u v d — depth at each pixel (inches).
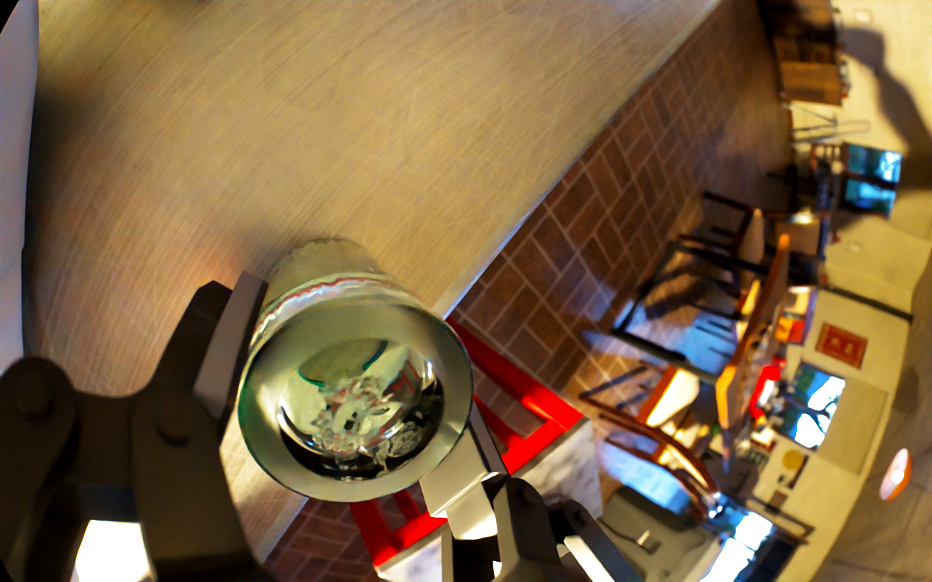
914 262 118.49
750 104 96.39
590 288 65.27
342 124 3.79
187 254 3.02
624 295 73.13
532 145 5.61
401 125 4.25
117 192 2.16
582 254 61.17
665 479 151.81
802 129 134.65
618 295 71.71
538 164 5.80
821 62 89.10
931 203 86.85
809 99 107.45
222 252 3.32
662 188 71.34
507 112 5.13
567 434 18.93
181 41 2.06
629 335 74.70
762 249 76.80
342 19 3.22
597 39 5.68
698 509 246.30
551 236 55.51
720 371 147.39
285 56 3.01
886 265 142.10
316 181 3.83
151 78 1.99
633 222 67.87
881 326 142.78
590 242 61.55
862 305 159.26
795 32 86.45
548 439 19.05
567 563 15.45
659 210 72.79
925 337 91.18
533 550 2.13
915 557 27.77
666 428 65.42
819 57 91.25
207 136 2.78
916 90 60.18
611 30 5.81
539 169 5.84
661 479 146.41
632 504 103.18
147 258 2.66
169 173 2.59
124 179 2.18
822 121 122.18
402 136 4.32
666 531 89.98
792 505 130.51
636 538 94.91
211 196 3.04
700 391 134.51
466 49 4.37
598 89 6.08
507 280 52.80
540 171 5.87
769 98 110.82
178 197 2.76
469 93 4.66
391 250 4.74
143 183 2.39
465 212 5.27
